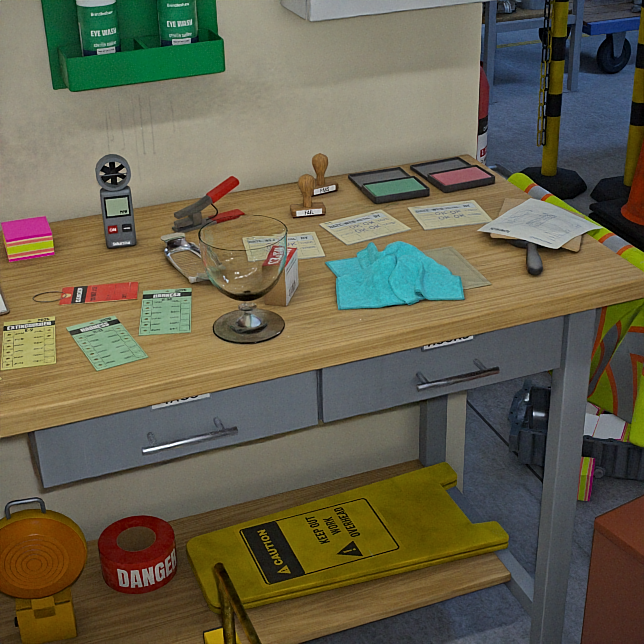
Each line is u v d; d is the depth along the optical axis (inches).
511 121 208.04
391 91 86.47
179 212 78.41
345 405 69.01
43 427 59.84
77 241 77.87
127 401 61.02
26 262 75.08
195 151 82.83
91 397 60.14
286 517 93.11
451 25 85.87
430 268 71.80
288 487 99.70
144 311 68.39
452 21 85.75
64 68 74.04
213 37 77.91
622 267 72.20
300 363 64.03
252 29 80.36
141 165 81.79
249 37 80.54
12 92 76.19
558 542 81.42
